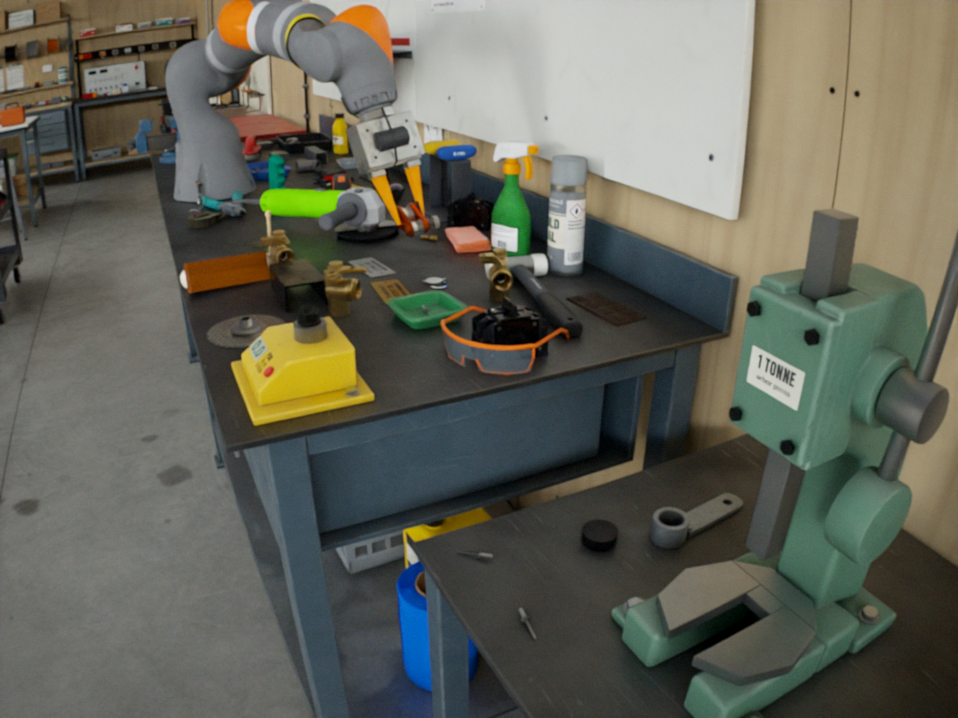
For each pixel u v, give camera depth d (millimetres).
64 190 6759
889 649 620
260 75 4085
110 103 7508
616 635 677
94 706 1369
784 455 492
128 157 7294
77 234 5087
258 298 1194
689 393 1130
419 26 1830
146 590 1756
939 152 692
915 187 735
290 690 1492
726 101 942
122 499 2121
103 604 1686
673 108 1043
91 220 5477
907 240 761
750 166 975
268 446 831
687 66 994
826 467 600
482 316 986
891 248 785
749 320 511
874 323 467
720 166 981
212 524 2037
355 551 1668
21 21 6379
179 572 1834
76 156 7011
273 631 1661
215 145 1853
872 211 801
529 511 867
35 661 1459
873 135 773
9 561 1786
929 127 696
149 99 7709
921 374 451
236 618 1692
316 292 1216
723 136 963
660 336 1056
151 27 7186
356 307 1156
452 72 1704
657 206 1183
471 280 1275
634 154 1152
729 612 658
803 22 824
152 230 5096
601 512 863
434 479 1051
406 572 1293
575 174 1222
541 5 1300
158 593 1750
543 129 1388
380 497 1020
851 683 588
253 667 1547
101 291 3889
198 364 3026
